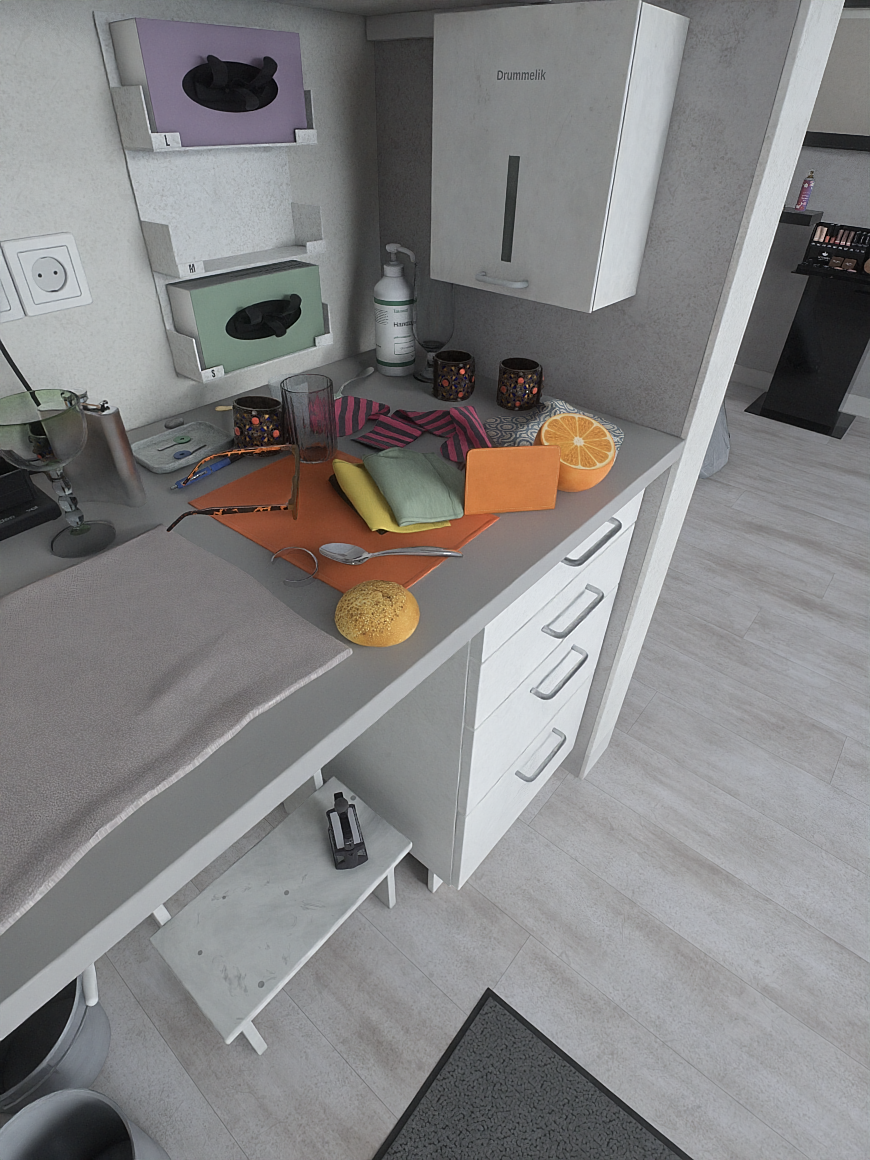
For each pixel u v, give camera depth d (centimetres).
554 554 65.9
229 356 86.6
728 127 66.8
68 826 38.7
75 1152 84.2
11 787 40.8
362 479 71.4
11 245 65.8
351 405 91.3
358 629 51.6
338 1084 97.5
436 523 68.0
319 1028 103.7
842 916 119.7
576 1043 102.6
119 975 109.1
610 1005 107.3
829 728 157.5
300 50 75.0
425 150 92.9
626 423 91.7
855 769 147.5
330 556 61.6
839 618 192.5
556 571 80.3
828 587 205.1
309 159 90.1
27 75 60.9
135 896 35.9
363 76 90.8
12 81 60.2
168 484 74.6
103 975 109.0
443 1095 96.2
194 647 51.9
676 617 191.4
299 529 66.9
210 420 89.6
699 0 62.7
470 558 63.6
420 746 94.6
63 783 41.2
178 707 46.7
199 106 69.0
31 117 62.8
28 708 46.3
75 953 33.8
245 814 41.3
